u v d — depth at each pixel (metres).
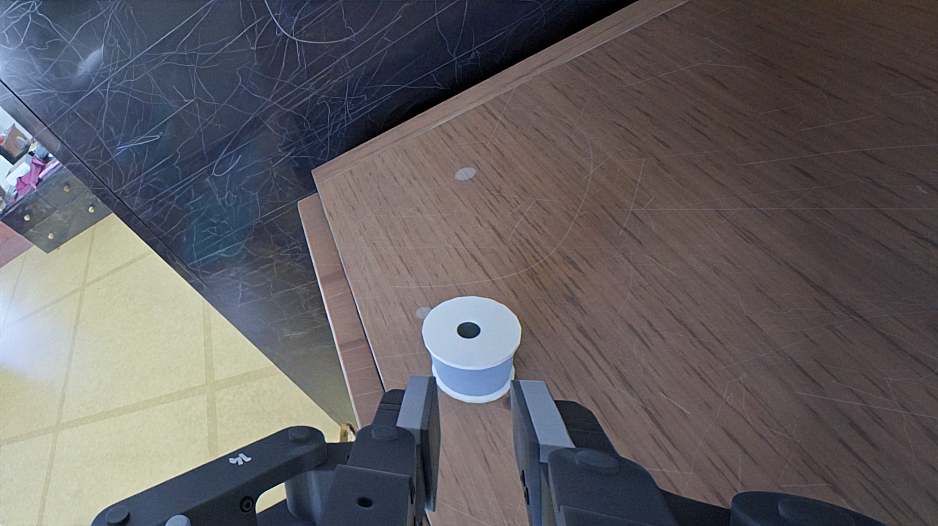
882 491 0.096
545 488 0.070
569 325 0.147
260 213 0.356
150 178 0.324
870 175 0.121
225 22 0.230
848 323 0.110
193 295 1.689
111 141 0.295
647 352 0.132
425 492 0.089
